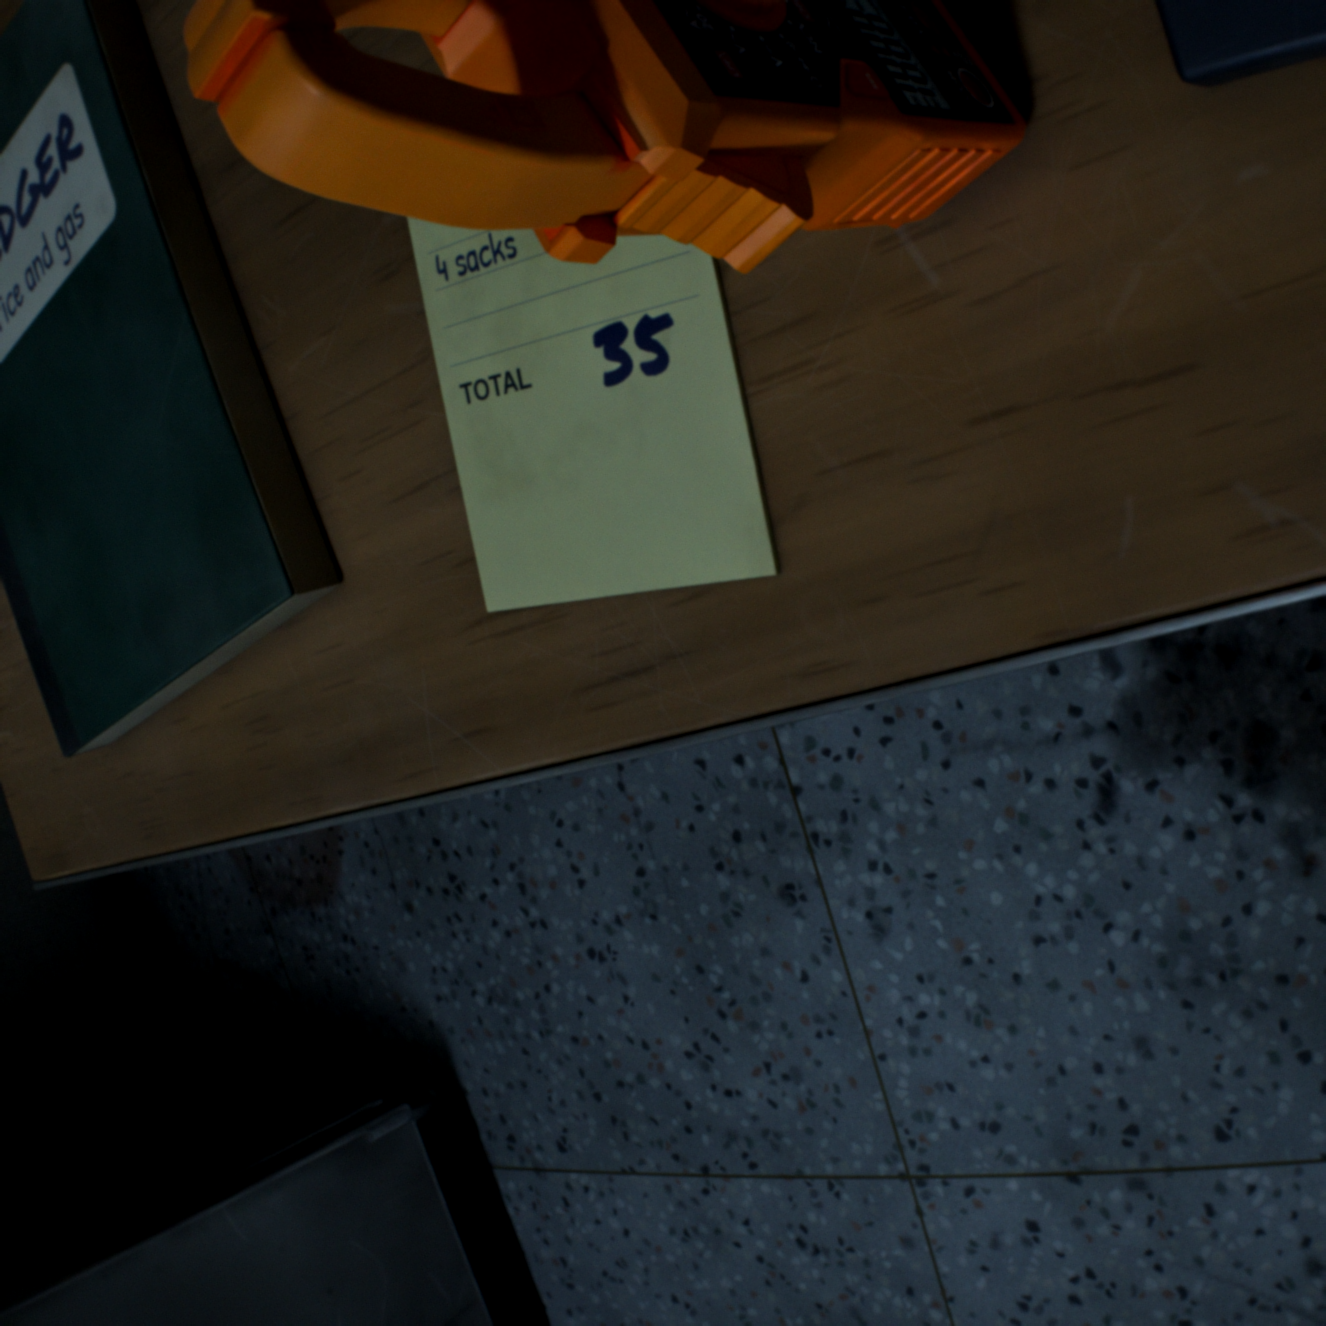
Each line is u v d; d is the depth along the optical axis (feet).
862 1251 4.894
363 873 6.109
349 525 1.632
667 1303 5.576
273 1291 5.028
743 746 4.735
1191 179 0.993
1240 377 1.007
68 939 7.287
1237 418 1.016
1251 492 1.022
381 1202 5.428
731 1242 5.275
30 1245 4.939
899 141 0.917
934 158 0.961
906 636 1.230
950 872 4.359
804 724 4.570
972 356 1.136
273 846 6.481
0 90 1.796
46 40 1.705
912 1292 4.797
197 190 1.681
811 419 1.240
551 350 1.388
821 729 4.535
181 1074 7.563
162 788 2.006
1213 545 1.049
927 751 4.320
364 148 0.659
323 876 6.293
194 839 1.982
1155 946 3.988
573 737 1.490
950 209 1.117
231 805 1.903
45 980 7.149
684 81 0.747
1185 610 1.078
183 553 1.719
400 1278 5.405
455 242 1.433
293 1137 5.542
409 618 1.603
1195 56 0.919
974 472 1.158
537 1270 6.036
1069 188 1.053
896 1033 4.608
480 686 1.557
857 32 0.933
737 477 1.290
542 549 1.450
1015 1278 4.518
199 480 1.668
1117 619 1.111
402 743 1.656
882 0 0.999
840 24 0.923
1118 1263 4.264
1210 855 3.831
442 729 1.609
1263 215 0.967
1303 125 0.932
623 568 1.392
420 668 1.610
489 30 0.791
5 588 2.032
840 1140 4.845
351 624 1.666
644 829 5.075
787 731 4.616
